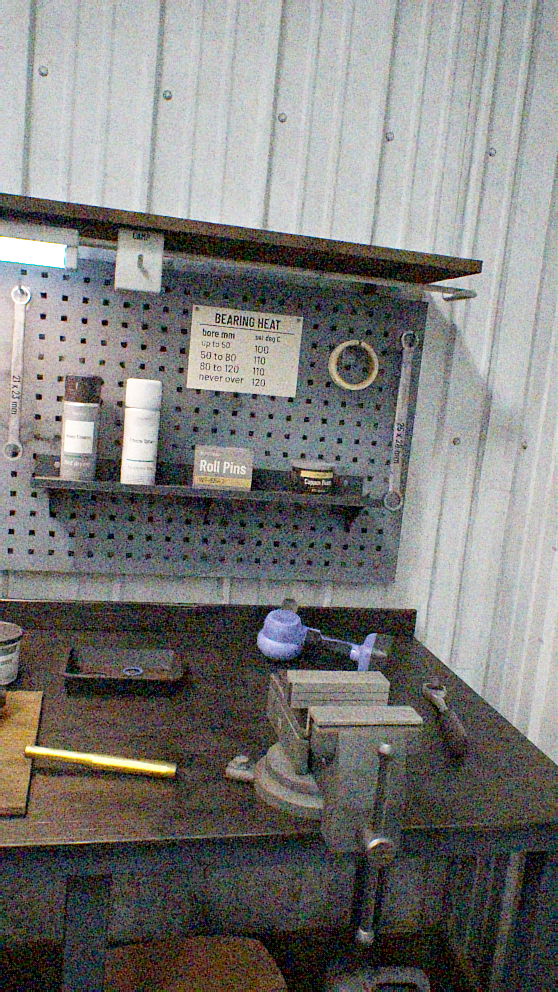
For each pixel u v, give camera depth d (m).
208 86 1.559
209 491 1.502
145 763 1.071
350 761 0.879
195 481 1.530
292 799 1.021
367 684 1.010
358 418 1.676
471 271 1.443
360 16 1.602
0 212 1.301
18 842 0.908
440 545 1.835
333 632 1.744
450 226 1.674
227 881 1.853
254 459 1.640
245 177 1.603
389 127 1.652
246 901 1.873
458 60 1.661
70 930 0.974
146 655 1.447
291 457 1.657
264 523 1.667
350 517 1.674
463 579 1.863
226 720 1.273
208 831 0.966
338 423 1.668
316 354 1.633
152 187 1.566
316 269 1.622
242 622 1.692
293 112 1.603
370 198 1.648
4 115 1.486
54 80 1.496
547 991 1.158
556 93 1.685
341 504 1.566
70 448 1.465
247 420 1.623
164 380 1.572
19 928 1.754
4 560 1.560
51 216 1.291
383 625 1.768
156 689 1.338
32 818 0.957
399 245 1.694
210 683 1.413
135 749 1.150
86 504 1.578
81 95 1.510
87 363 1.534
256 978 1.396
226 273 1.625
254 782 1.080
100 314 1.525
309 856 1.006
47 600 1.593
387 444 1.700
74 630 1.613
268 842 0.990
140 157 1.540
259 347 1.602
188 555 1.642
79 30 1.491
